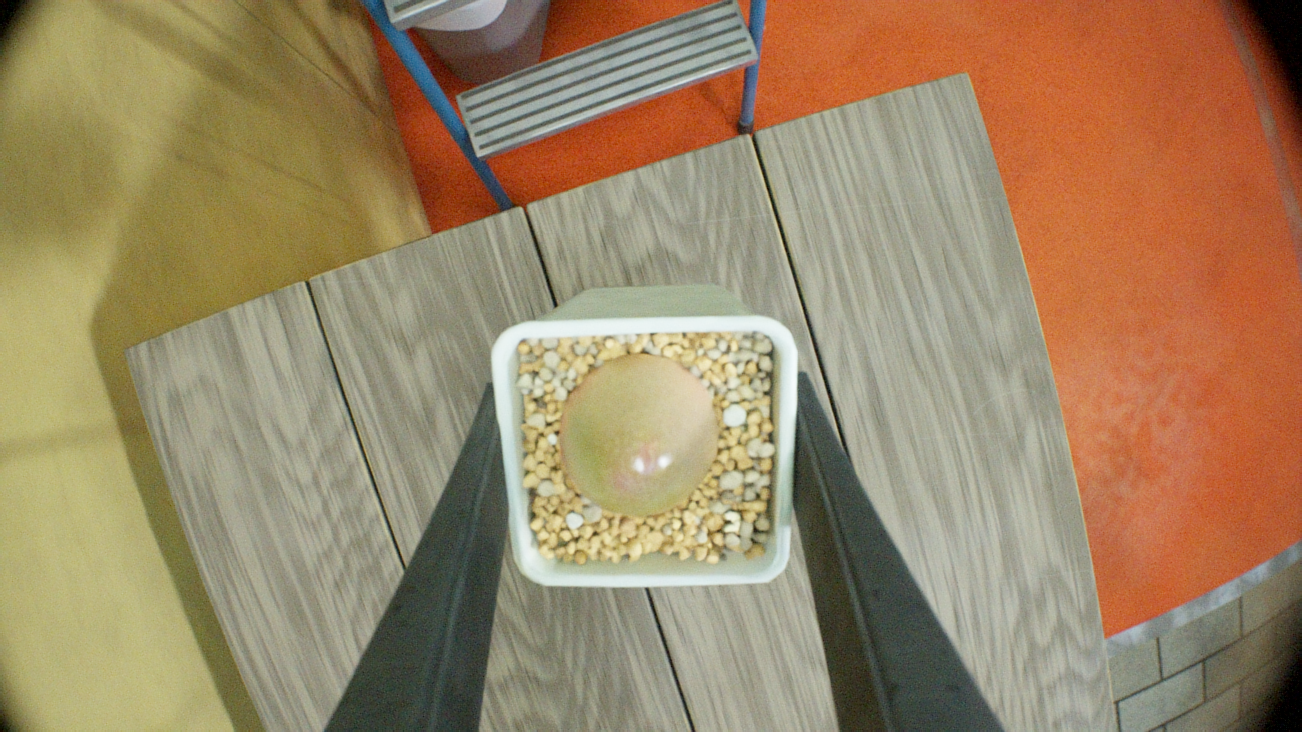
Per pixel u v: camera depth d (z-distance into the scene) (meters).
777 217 0.289
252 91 0.568
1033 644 0.299
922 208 0.284
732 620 0.299
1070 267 1.051
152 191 0.393
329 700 0.304
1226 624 1.096
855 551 0.099
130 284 0.353
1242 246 1.043
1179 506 1.081
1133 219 1.044
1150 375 1.063
